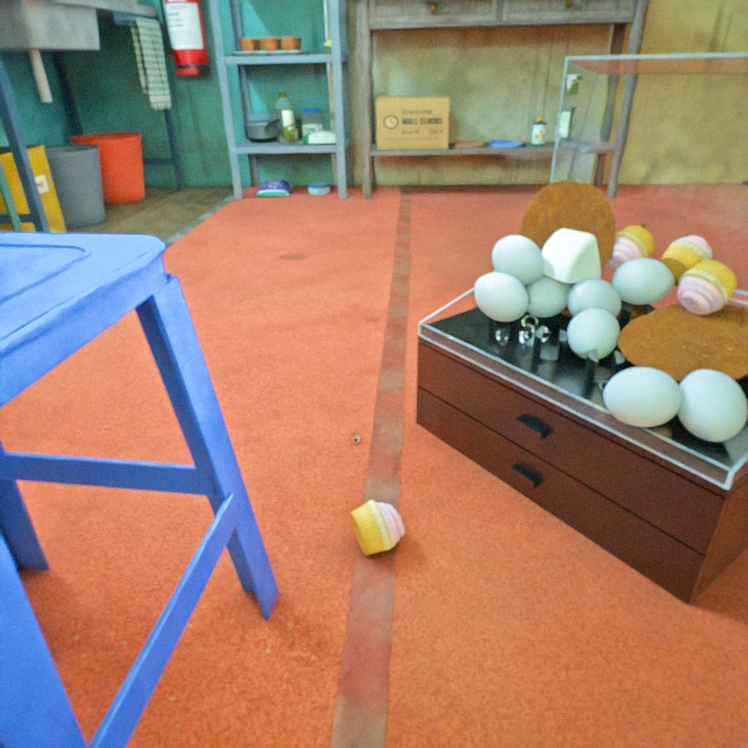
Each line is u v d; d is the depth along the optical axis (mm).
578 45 2468
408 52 2525
